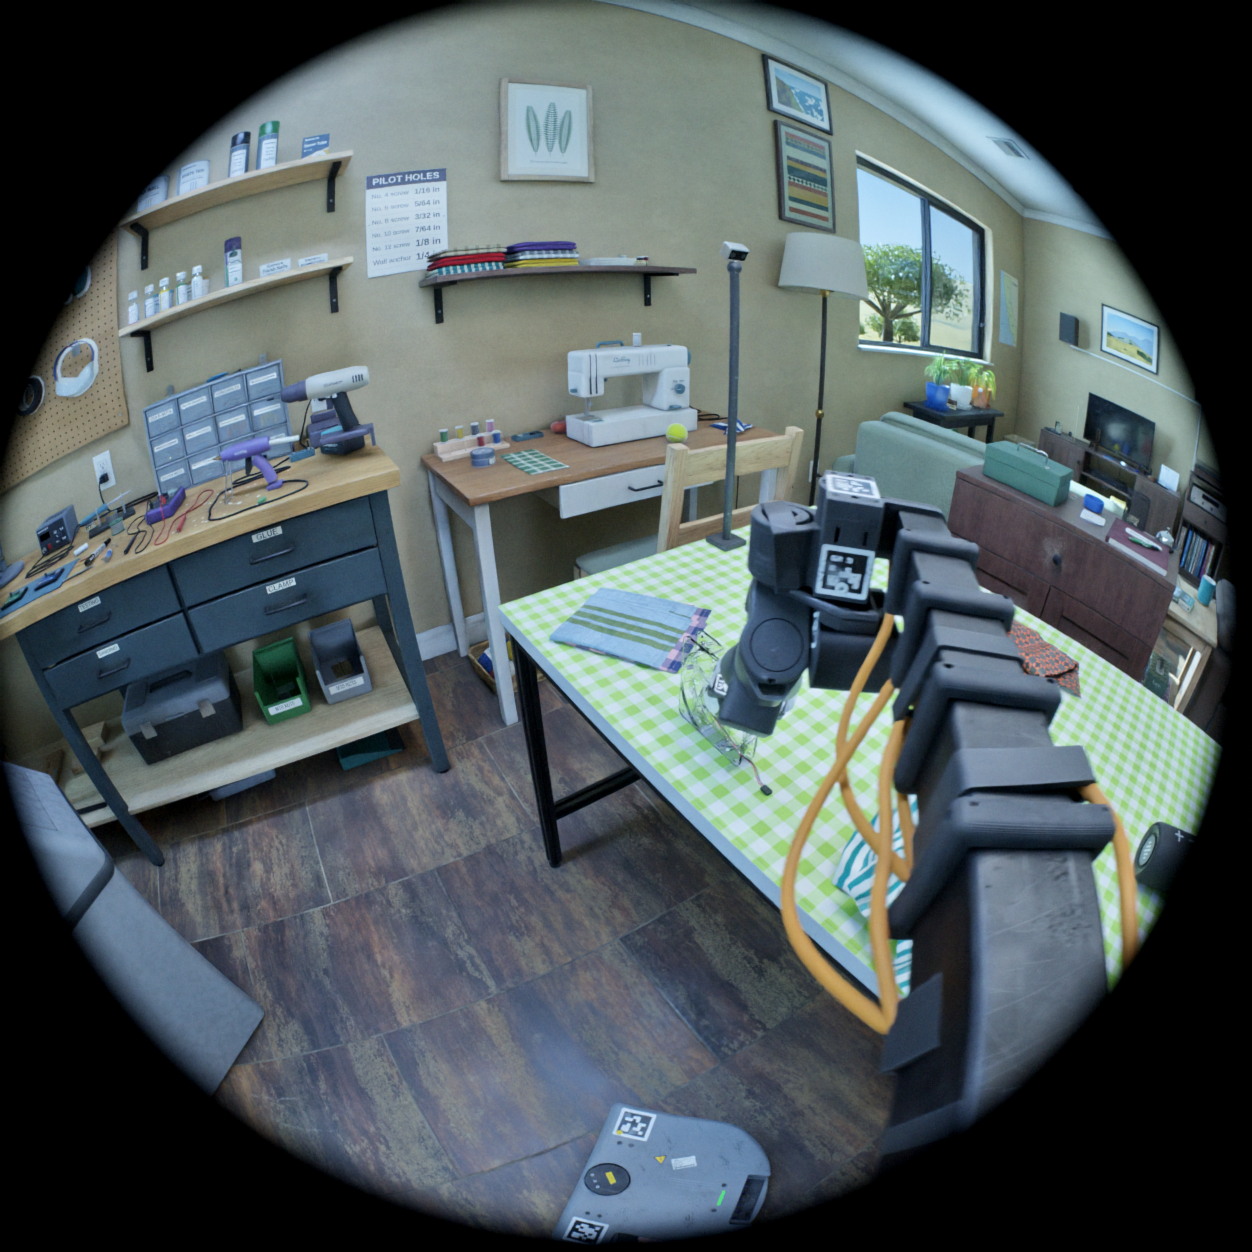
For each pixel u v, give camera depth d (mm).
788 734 693
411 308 1515
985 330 3374
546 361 1840
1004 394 3807
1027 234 3083
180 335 1133
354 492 1102
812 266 1859
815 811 226
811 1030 908
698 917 1202
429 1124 723
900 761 186
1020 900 93
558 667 826
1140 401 2797
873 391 2808
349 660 1698
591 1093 823
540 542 2160
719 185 1793
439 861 1343
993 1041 65
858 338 2570
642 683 791
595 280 1777
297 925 1118
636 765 698
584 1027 964
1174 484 2615
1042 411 3821
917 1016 97
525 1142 711
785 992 1003
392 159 1211
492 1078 844
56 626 790
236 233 1076
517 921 1201
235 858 1262
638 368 1696
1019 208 2918
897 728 205
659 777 655
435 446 1697
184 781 1208
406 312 1513
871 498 286
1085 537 1014
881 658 298
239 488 1149
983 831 108
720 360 2205
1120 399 2993
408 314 1520
